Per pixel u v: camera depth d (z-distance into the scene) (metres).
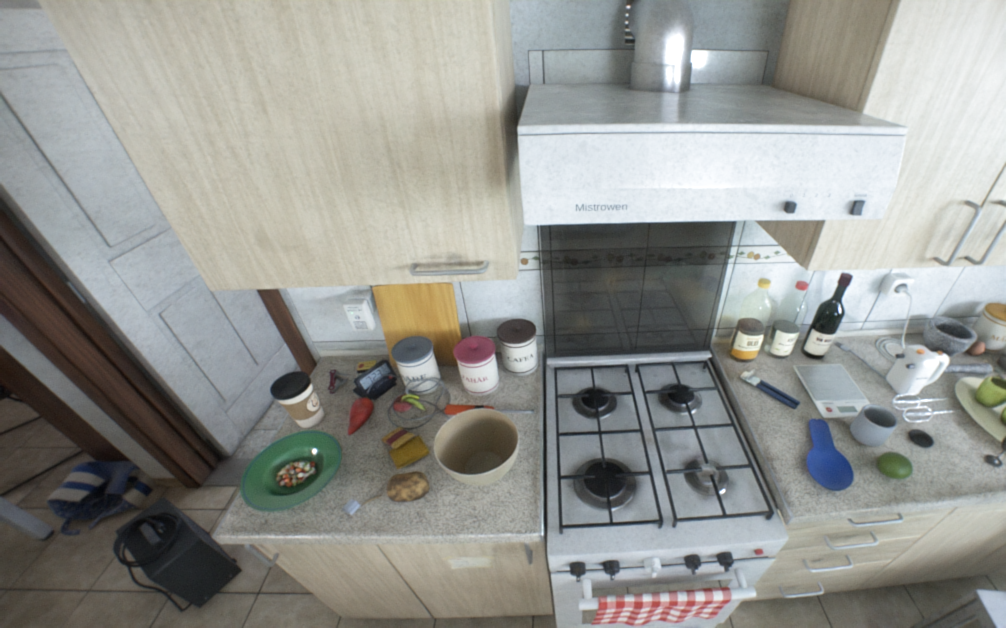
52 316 1.227
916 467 0.920
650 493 0.926
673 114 0.552
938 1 0.527
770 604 1.375
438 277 0.772
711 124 0.501
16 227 1.138
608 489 0.897
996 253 0.788
